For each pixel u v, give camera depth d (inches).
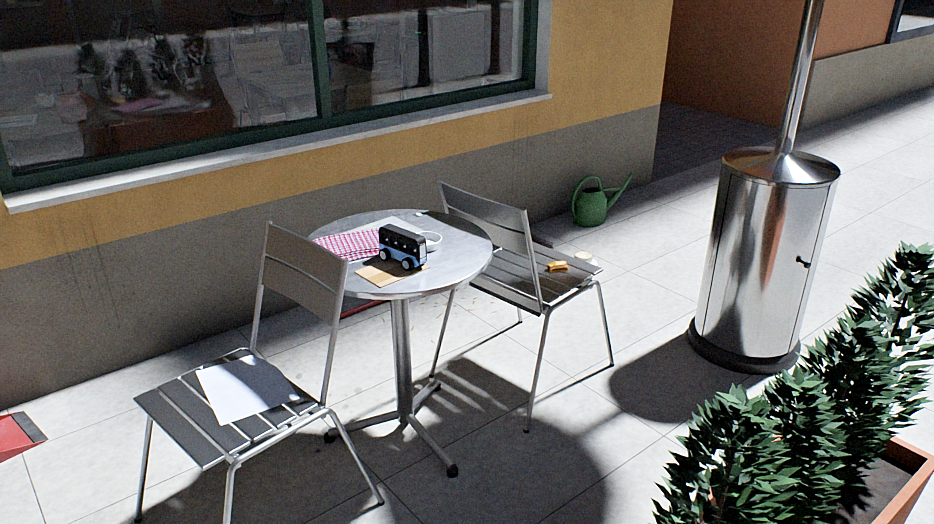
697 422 51.44
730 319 108.61
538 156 155.67
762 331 107.22
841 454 54.92
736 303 106.96
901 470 73.14
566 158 162.00
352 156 124.55
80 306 103.36
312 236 86.98
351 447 79.03
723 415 47.52
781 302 104.82
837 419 67.10
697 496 56.51
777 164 100.18
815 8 92.29
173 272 110.81
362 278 77.13
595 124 164.33
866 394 62.15
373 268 78.93
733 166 101.66
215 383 77.92
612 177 175.92
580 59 153.21
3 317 97.08
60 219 97.37
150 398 75.48
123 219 102.92
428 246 82.52
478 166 145.07
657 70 172.17
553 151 158.27
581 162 166.00
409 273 77.88
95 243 101.56
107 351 108.44
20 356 100.37
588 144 165.29
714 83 250.78
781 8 224.32
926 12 262.56
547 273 101.94
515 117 146.86
